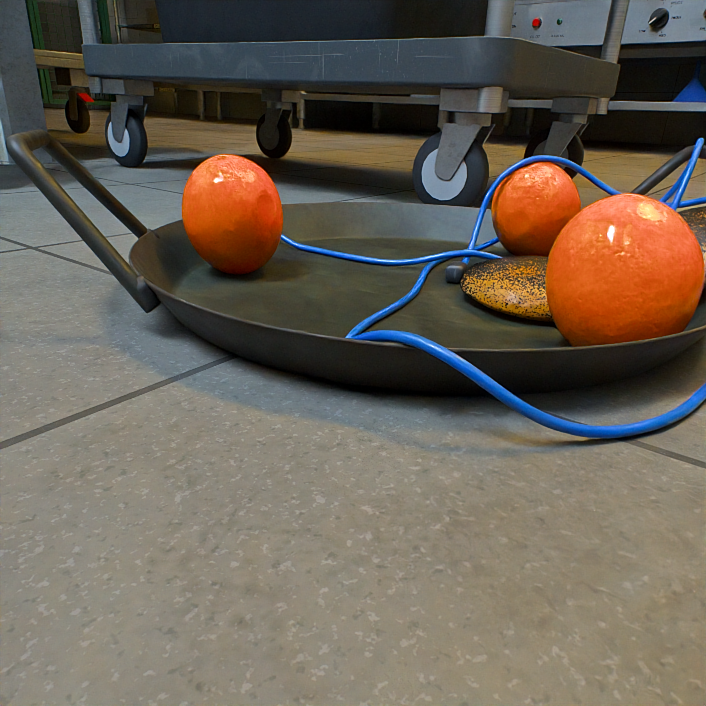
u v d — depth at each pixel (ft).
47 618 0.514
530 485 0.718
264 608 0.530
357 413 0.867
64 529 0.617
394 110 10.859
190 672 0.470
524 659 0.493
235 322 0.906
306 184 3.241
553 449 0.796
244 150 5.163
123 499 0.665
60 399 0.874
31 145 1.077
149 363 1.002
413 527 0.638
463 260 1.591
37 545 0.594
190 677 0.466
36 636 0.497
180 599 0.536
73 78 5.766
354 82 2.401
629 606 0.550
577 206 1.629
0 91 3.360
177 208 2.388
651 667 0.492
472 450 0.786
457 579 0.571
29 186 2.737
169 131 7.267
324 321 1.208
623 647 0.509
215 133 7.326
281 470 0.726
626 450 0.802
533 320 1.242
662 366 1.074
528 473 0.741
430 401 0.912
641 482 0.734
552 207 1.587
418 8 2.696
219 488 0.689
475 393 0.918
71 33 12.208
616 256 0.930
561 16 6.471
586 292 0.957
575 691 0.469
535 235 1.628
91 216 2.157
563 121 3.273
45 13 11.851
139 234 1.428
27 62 3.396
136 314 1.222
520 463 0.762
